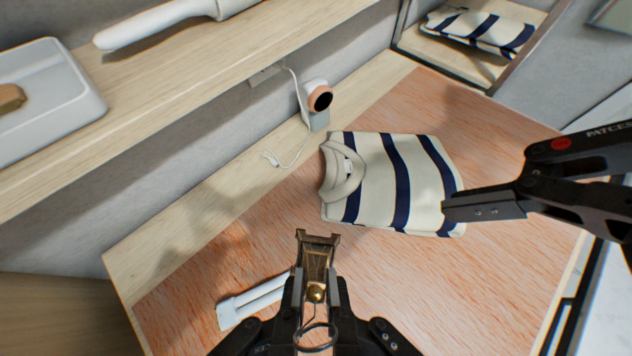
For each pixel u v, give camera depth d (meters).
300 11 0.287
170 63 0.239
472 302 0.395
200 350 0.372
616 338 0.365
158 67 0.236
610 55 0.813
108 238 0.453
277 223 0.479
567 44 0.872
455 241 0.448
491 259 0.429
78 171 0.192
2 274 0.347
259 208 0.497
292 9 0.291
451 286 0.408
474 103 0.640
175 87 0.219
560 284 0.407
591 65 0.861
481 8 0.875
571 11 0.814
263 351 0.111
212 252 0.452
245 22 0.278
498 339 0.367
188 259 0.447
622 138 0.092
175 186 0.495
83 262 0.445
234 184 0.533
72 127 0.186
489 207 0.120
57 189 0.189
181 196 0.527
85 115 0.188
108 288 0.501
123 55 0.249
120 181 0.398
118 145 0.202
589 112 0.939
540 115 1.080
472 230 0.458
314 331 0.381
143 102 0.209
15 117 0.198
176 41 0.260
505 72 0.609
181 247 0.461
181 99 0.217
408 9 0.695
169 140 0.418
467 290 0.404
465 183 0.513
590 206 0.085
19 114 0.200
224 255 0.449
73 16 0.246
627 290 0.399
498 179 0.515
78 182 0.350
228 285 0.421
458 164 0.539
